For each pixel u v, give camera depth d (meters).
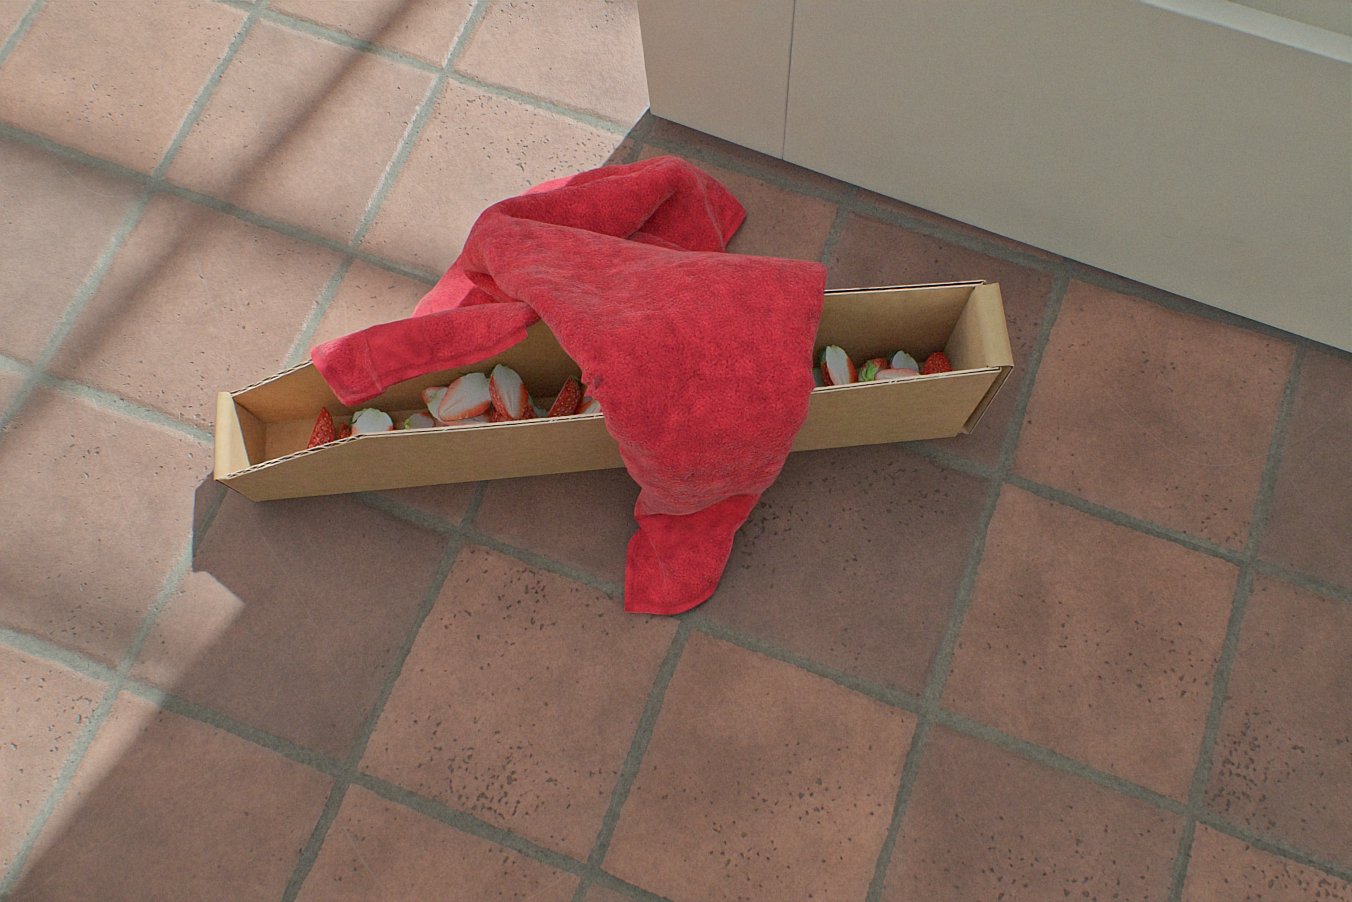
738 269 0.595
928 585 0.673
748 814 0.634
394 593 0.681
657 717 0.653
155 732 0.659
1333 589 0.666
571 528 0.691
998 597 0.670
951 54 0.598
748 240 0.752
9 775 0.654
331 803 0.643
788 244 0.750
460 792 0.643
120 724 0.661
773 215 0.757
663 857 0.628
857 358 0.699
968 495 0.690
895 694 0.653
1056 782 0.635
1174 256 0.684
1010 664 0.657
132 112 0.797
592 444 0.641
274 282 0.751
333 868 0.632
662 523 0.668
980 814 0.631
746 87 0.701
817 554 0.681
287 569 0.688
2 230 0.769
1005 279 0.737
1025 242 0.734
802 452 0.702
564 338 0.573
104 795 0.648
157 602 0.684
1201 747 0.639
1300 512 0.681
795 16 0.621
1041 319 0.727
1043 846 0.625
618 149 0.778
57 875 0.635
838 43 0.627
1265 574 0.670
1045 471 0.694
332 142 0.785
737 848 0.629
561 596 0.677
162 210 0.771
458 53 0.806
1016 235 0.731
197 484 0.707
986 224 0.733
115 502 0.705
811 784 0.638
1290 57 0.512
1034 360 0.718
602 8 0.816
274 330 0.740
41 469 0.713
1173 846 0.623
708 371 0.576
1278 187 0.593
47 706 0.666
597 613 0.673
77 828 0.643
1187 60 0.538
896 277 0.740
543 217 0.692
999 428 0.704
